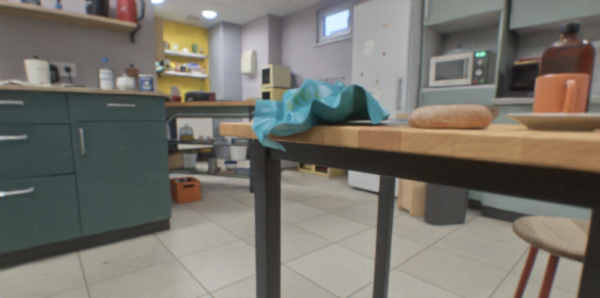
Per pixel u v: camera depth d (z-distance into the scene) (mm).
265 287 579
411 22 2465
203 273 1410
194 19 4669
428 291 1272
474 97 2295
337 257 1588
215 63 5119
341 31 3811
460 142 263
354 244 1754
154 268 1448
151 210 1822
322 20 4039
